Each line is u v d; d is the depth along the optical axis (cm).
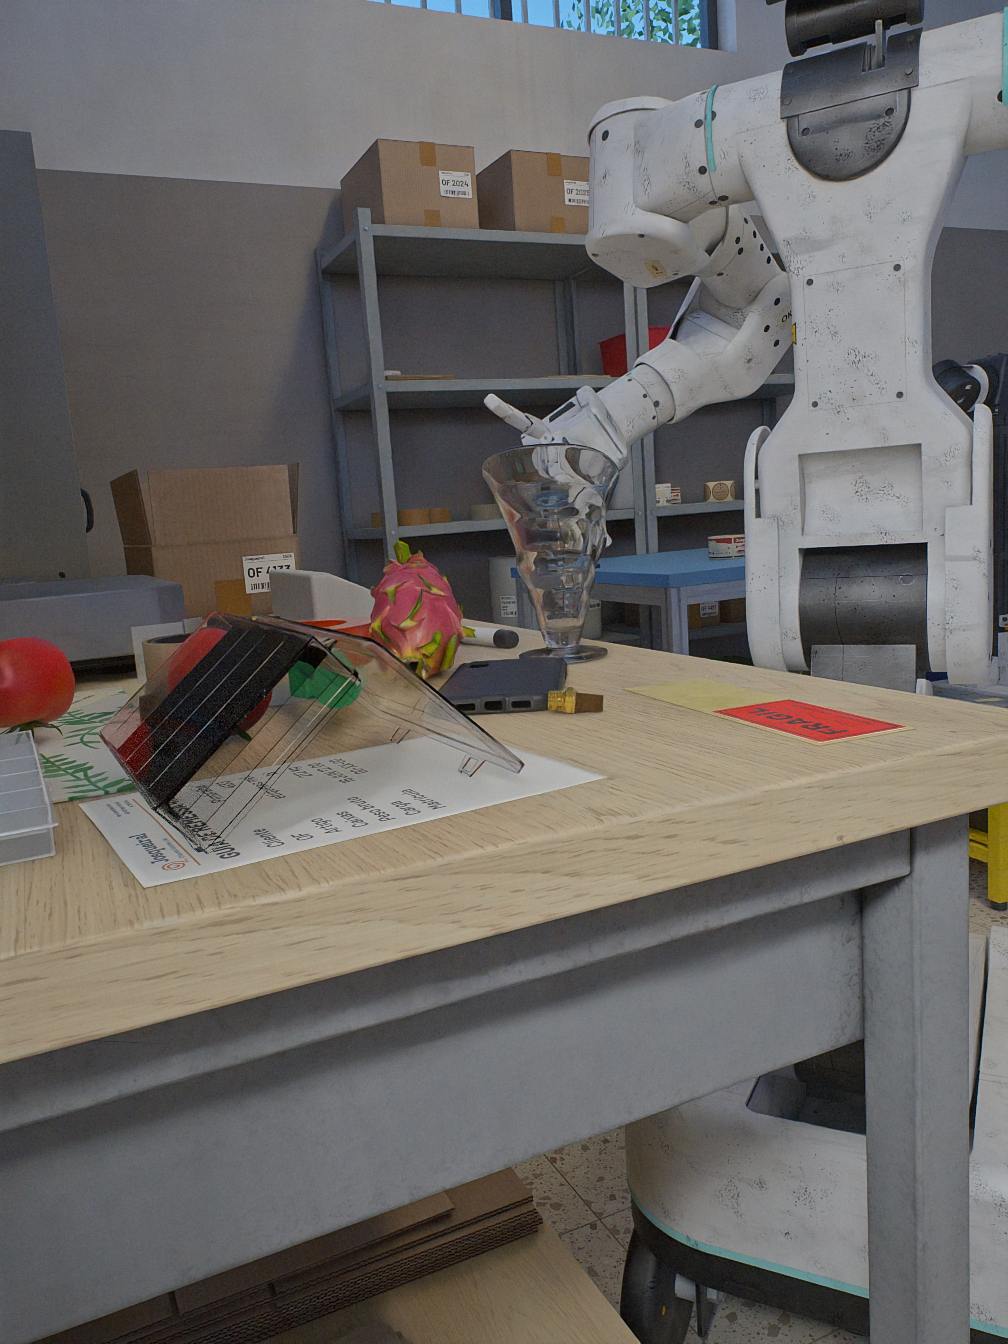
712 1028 53.4
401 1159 46.6
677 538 397.3
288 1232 44.6
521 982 43.8
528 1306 102.1
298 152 321.1
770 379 352.0
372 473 343.0
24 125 289.1
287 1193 44.4
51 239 295.1
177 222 308.7
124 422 308.8
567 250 321.6
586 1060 50.3
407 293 341.0
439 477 353.2
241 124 313.1
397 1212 109.2
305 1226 44.9
